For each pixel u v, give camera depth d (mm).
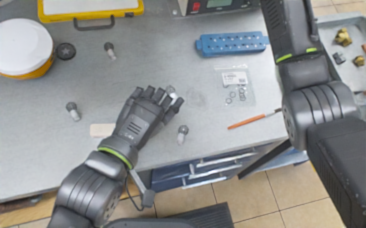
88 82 672
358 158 316
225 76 711
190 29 767
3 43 583
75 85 665
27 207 1147
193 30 767
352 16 962
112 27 729
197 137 654
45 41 610
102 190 384
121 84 681
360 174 300
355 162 313
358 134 344
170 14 774
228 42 746
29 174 580
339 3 2079
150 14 770
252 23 801
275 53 493
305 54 450
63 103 645
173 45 741
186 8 739
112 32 733
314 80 439
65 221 377
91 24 734
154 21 762
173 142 642
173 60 724
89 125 633
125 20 752
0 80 648
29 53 584
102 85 674
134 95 476
